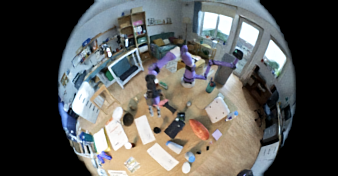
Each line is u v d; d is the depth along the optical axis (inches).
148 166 10.35
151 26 73.11
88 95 28.51
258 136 25.78
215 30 69.73
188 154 12.14
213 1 30.77
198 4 43.82
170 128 14.95
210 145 14.68
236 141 32.08
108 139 12.42
